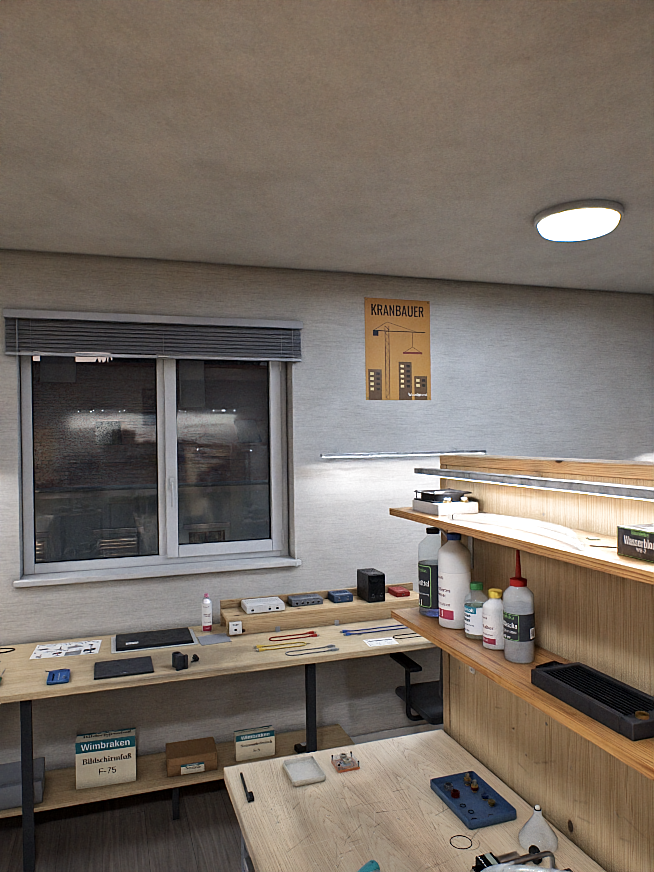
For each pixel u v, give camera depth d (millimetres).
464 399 3990
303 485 3662
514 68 1673
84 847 2897
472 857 1405
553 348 4198
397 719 3839
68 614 3270
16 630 3194
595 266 3688
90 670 2810
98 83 1714
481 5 1424
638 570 1015
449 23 1486
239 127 1972
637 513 1276
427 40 1549
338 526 3727
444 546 1751
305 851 1434
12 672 2797
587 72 1696
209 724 3490
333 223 2877
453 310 3968
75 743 3046
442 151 2160
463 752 1872
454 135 2046
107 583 3329
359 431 3770
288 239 3101
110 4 1402
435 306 3929
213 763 3209
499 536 1377
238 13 1439
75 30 1489
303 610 3395
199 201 2584
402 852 1426
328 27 1494
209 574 3494
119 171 2282
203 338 3450
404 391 3861
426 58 1623
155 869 2742
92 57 1596
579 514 1434
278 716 3611
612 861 1352
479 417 4023
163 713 3415
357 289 3770
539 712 1578
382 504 3814
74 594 3279
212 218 2787
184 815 3135
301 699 3654
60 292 3264
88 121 1919
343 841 1468
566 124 1982
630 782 1302
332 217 2798
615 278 3982
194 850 2866
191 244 3157
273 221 2838
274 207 2665
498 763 1749
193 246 3190
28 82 1703
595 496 1386
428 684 3511
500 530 1437
